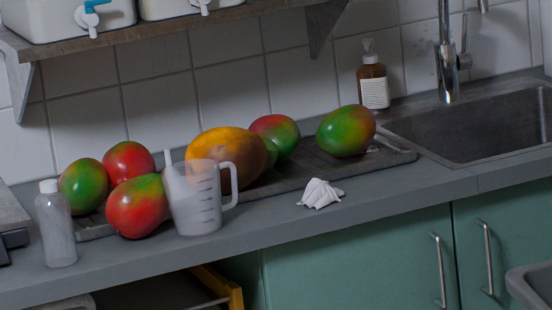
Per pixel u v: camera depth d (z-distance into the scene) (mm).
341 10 3120
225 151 2817
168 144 3254
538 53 3523
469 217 2923
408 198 2835
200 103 3260
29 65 2887
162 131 3243
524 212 2964
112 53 3170
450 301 2947
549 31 3397
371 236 2858
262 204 2861
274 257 2797
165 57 3212
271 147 2948
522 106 3371
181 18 2929
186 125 3259
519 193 2951
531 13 3495
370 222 2851
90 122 3184
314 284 2837
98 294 3056
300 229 2771
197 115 3263
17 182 3156
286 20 3289
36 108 3138
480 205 2926
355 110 3011
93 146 3197
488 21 3460
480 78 3483
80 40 2869
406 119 3278
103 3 2822
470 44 3456
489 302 2978
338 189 2844
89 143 3192
